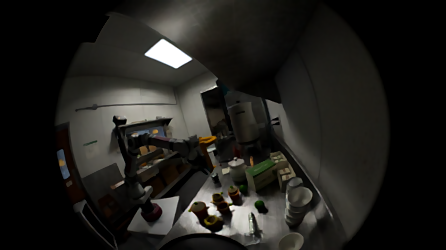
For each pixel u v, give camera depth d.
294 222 0.174
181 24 0.094
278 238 0.171
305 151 0.365
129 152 0.375
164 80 2.849
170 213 0.485
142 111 2.173
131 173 0.397
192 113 3.778
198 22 0.101
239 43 0.189
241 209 0.369
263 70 0.401
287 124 0.568
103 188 0.780
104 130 1.122
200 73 3.310
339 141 0.139
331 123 0.166
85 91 0.570
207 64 0.266
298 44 0.168
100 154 0.951
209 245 0.205
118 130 0.471
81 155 0.503
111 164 1.143
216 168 0.874
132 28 0.538
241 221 0.302
